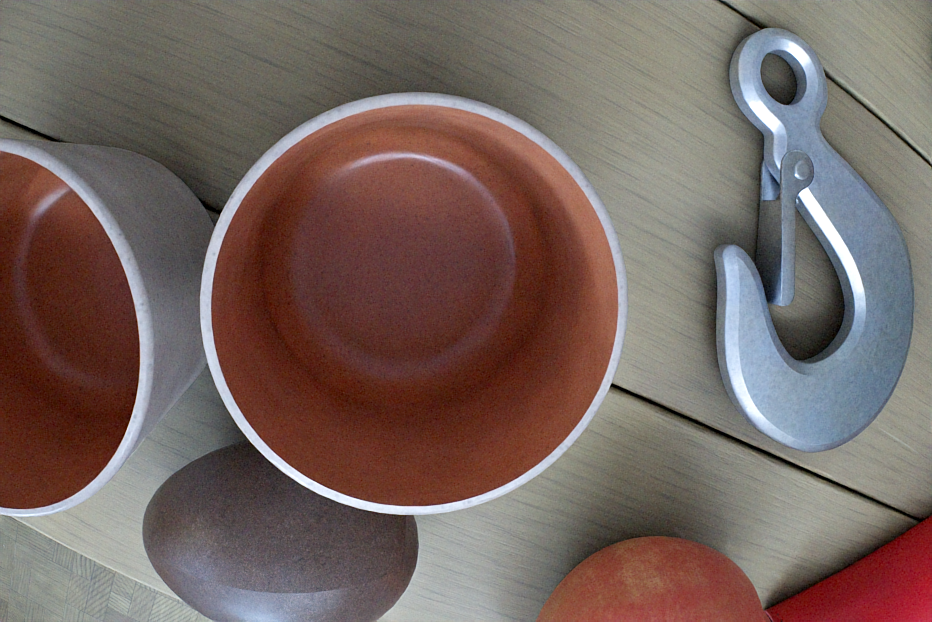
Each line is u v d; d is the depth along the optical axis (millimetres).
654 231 212
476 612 230
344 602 162
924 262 228
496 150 171
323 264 201
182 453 208
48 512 125
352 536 164
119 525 210
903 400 238
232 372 132
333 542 161
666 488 230
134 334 198
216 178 193
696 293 218
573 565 231
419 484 145
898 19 208
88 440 170
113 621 1008
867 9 206
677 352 221
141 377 123
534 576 230
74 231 190
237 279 149
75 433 174
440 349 210
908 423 240
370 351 208
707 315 219
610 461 225
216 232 120
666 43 201
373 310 205
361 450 159
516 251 206
